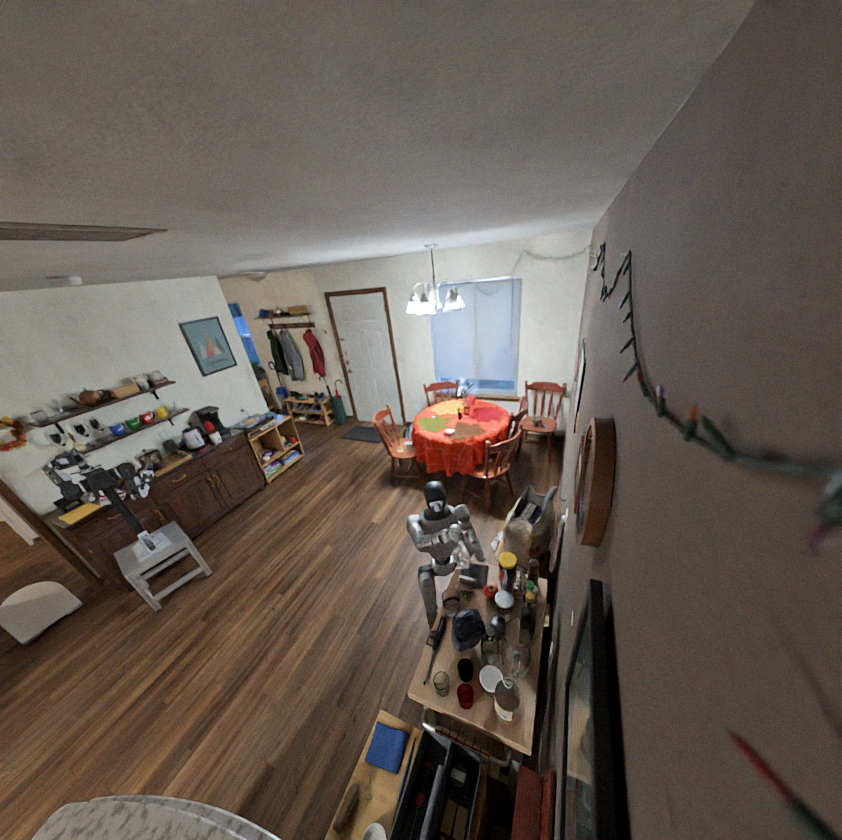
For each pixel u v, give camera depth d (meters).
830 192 0.141
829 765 0.111
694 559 0.227
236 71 0.244
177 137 0.336
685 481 0.258
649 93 0.363
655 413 0.360
